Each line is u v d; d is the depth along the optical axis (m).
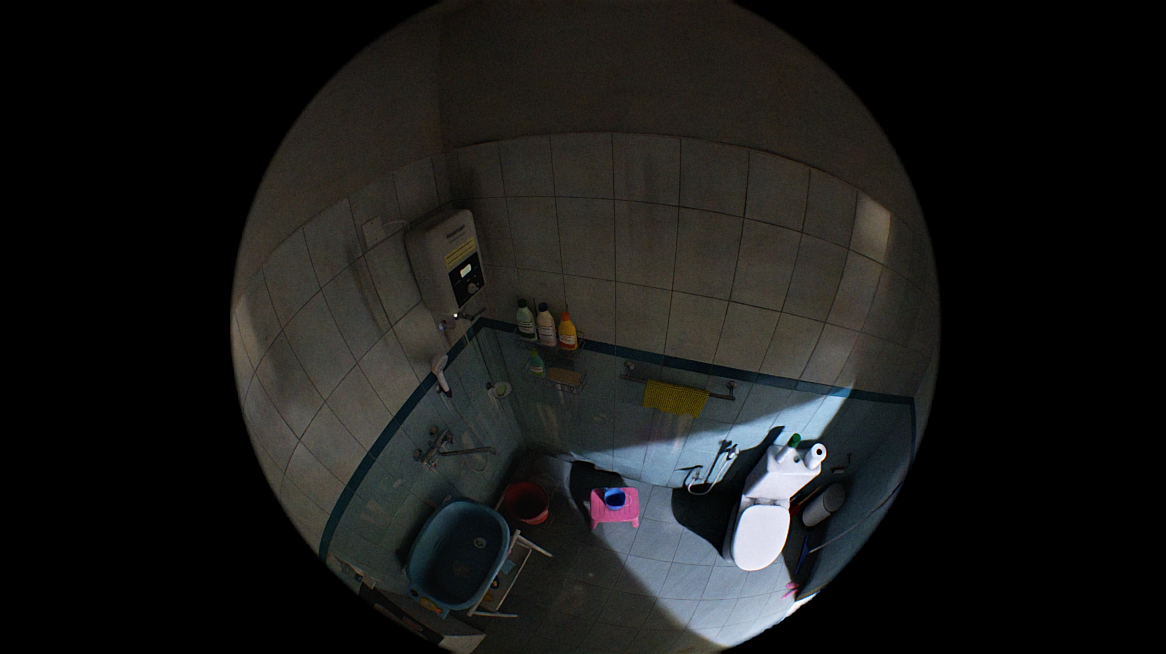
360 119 0.569
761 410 1.236
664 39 0.535
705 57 0.536
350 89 0.421
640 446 1.730
